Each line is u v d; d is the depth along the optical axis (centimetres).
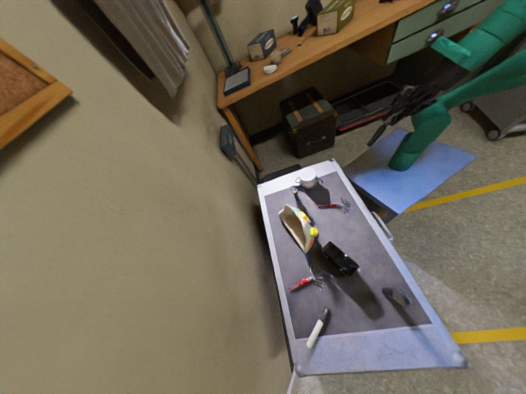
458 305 77.2
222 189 73.0
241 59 130.7
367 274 50.0
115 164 30.4
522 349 65.4
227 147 84.4
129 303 25.3
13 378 14.9
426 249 91.6
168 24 54.2
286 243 64.3
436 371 70.3
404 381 72.1
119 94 36.4
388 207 73.1
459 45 33.3
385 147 87.7
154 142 41.9
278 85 152.3
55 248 19.9
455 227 91.7
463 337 72.1
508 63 41.3
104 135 30.2
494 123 103.5
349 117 149.4
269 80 94.1
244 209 93.2
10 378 14.8
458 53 31.0
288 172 150.4
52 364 17.1
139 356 24.3
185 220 43.5
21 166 19.4
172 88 43.4
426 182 71.8
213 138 83.0
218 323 42.7
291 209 55.9
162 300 30.4
